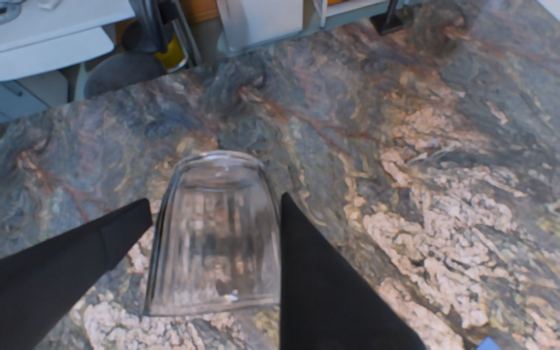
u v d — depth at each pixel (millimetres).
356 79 613
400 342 53
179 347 435
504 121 547
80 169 575
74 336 452
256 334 434
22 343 82
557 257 445
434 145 537
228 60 663
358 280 72
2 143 616
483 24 649
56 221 533
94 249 114
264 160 552
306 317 60
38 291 88
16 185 571
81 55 1169
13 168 588
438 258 458
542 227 465
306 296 67
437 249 463
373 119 570
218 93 626
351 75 619
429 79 599
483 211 482
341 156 543
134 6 957
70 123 624
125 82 1065
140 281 478
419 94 586
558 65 589
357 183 519
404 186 510
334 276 74
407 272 453
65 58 1161
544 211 474
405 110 573
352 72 622
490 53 614
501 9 663
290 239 97
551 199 481
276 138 569
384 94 592
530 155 515
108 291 476
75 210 539
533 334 408
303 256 85
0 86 1351
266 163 549
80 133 611
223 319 446
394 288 445
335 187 519
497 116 552
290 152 554
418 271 452
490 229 469
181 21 1394
